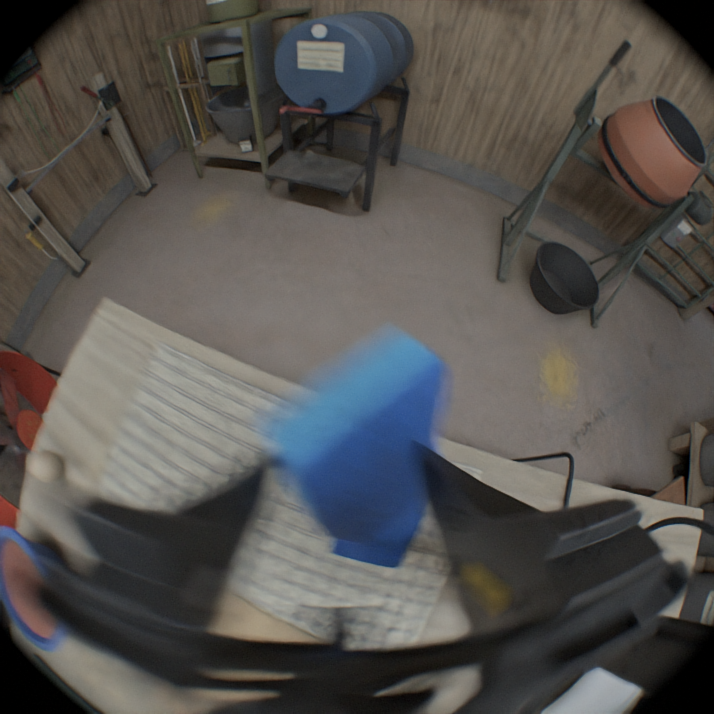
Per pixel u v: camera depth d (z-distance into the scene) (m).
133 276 1.349
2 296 0.876
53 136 0.782
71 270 1.348
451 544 0.084
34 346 1.130
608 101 0.844
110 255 1.400
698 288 1.376
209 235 1.475
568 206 1.589
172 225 1.500
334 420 0.096
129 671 0.161
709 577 0.486
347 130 1.736
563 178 1.434
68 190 1.100
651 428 1.228
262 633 0.223
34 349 1.123
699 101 0.441
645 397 1.302
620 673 0.072
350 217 1.575
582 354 1.367
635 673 0.061
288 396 0.340
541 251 1.398
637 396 1.300
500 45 0.878
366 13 0.796
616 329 1.464
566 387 1.284
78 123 0.896
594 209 1.493
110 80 0.898
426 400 0.104
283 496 0.293
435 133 1.557
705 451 0.884
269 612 0.237
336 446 0.089
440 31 0.923
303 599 0.249
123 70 0.928
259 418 0.323
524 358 1.326
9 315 0.963
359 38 0.683
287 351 1.253
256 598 0.244
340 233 1.522
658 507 0.299
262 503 0.091
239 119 1.285
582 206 1.528
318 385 1.208
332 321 1.321
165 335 0.355
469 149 1.571
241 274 1.385
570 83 0.885
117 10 0.521
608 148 0.732
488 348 1.330
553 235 1.710
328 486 0.092
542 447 1.166
